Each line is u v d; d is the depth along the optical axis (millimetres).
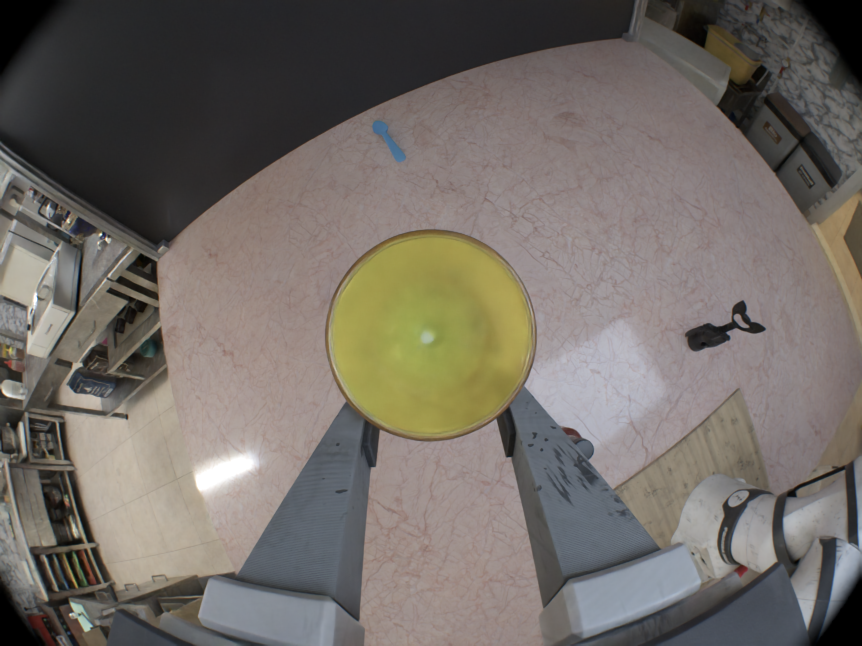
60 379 974
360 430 87
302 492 68
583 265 553
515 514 476
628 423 479
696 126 583
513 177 616
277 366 601
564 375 516
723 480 382
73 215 629
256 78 510
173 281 712
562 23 624
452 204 621
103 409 1525
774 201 501
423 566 476
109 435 1731
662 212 549
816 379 392
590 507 58
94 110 321
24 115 177
